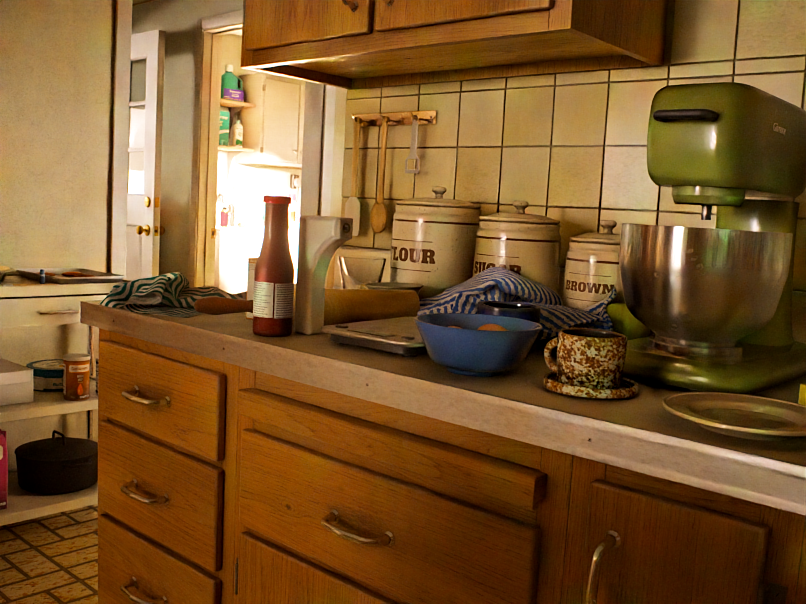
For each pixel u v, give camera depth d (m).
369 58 1.602
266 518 1.165
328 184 3.814
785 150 1.032
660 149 0.980
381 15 1.374
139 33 4.951
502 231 1.381
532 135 1.554
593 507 0.817
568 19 1.159
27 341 2.861
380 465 1.033
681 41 1.354
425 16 1.311
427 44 1.332
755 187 0.986
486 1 1.231
